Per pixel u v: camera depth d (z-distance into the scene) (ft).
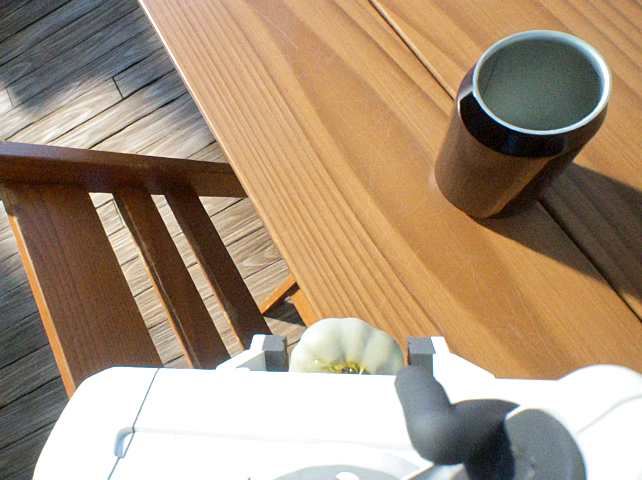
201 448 0.555
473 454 0.249
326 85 1.387
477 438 0.249
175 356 3.792
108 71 4.830
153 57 4.735
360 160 1.294
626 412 0.222
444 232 1.185
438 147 1.251
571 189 1.139
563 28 1.258
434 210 1.206
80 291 1.431
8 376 4.113
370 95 1.343
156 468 0.522
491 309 1.108
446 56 1.318
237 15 1.543
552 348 1.055
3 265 4.462
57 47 5.107
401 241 1.204
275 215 1.310
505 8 1.316
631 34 1.209
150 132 4.482
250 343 1.693
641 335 1.021
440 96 1.290
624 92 1.173
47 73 5.033
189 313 1.618
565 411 0.249
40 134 4.813
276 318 3.679
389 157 1.276
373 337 0.728
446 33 1.338
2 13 5.484
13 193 1.507
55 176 1.605
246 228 3.957
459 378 0.605
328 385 0.618
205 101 1.477
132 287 4.062
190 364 1.537
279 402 0.600
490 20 1.316
